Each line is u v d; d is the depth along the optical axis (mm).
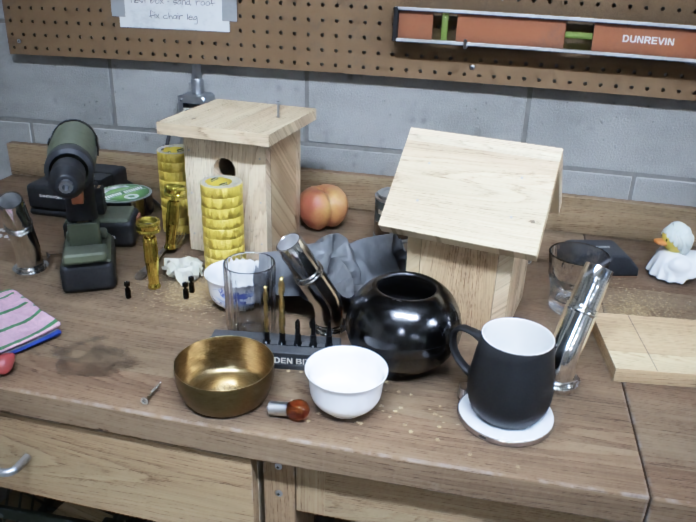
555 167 820
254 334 832
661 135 1154
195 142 1033
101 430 746
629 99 1141
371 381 756
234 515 767
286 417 724
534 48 1077
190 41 1241
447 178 854
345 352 762
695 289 1040
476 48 1135
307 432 703
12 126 1420
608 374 818
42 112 1391
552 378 687
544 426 711
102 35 1266
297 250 807
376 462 680
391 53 1194
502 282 851
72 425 765
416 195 856
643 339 860
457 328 735
